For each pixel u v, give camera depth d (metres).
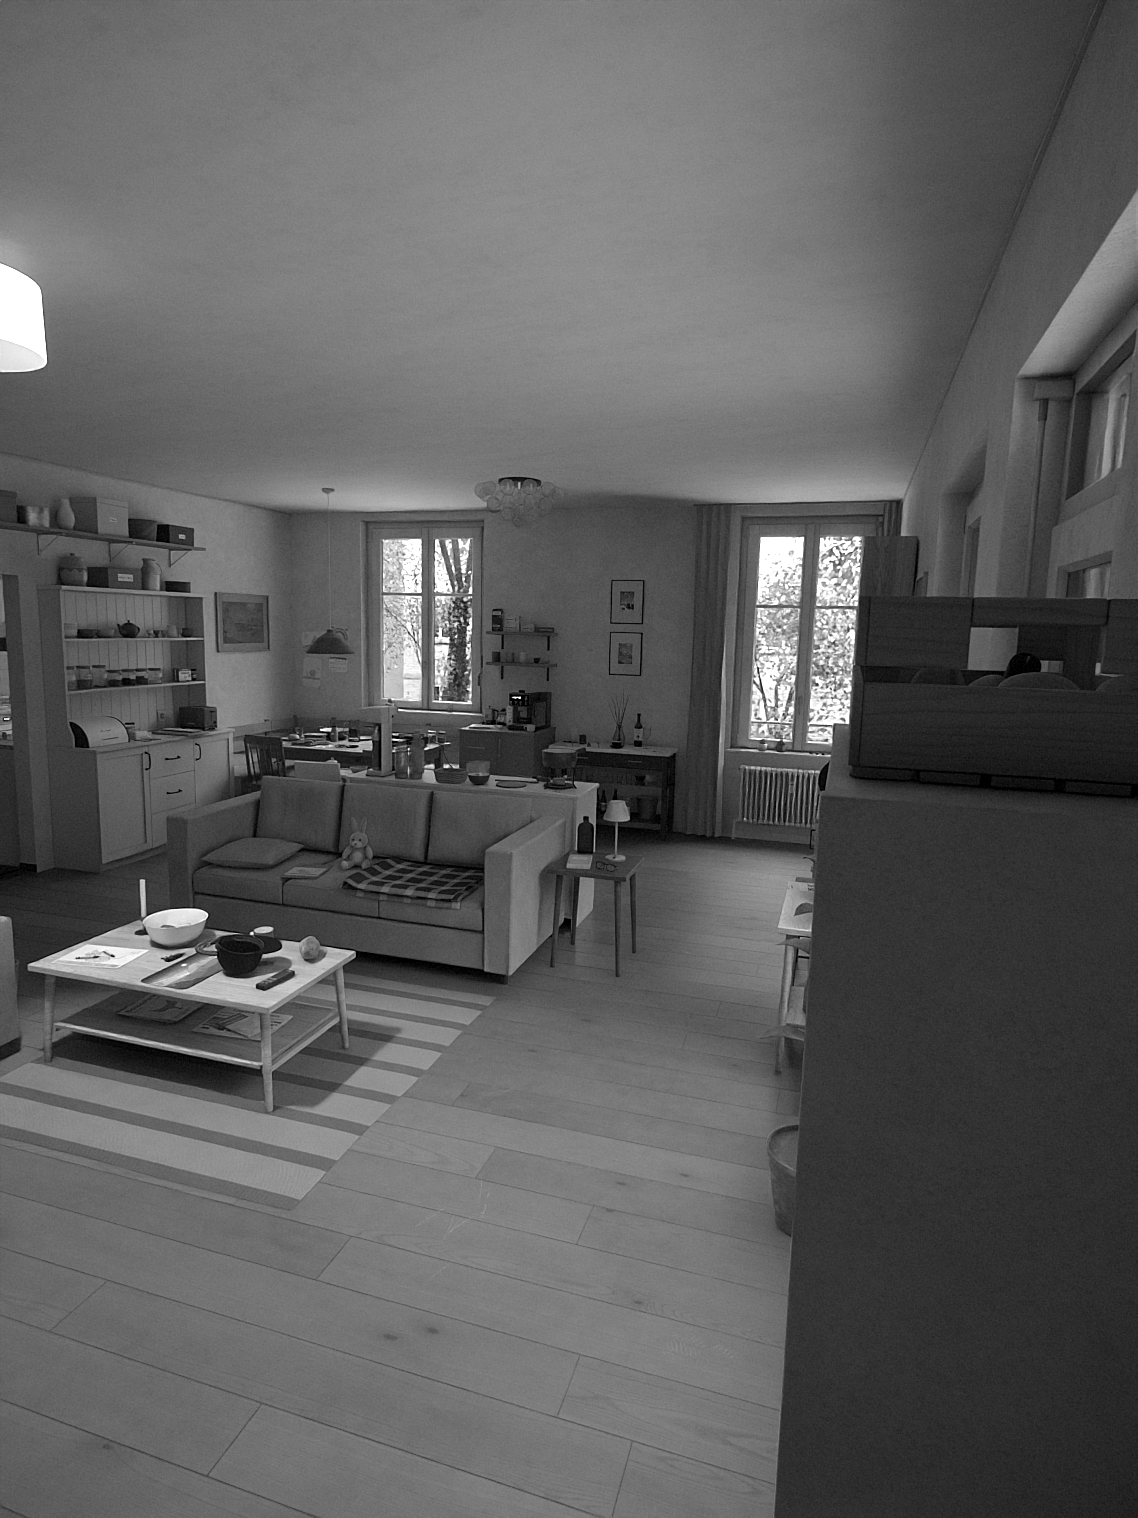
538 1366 2.197
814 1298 0.747
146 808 6.639
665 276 2.640
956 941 0.676
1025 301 1.984
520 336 3.222
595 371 3.641
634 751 7.607
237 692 8.221
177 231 2.412
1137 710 0.698
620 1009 4.259
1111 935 0.643
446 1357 2.218
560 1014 4.189
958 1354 0.716
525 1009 4.234
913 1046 0.696
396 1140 3.139
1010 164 1.966
